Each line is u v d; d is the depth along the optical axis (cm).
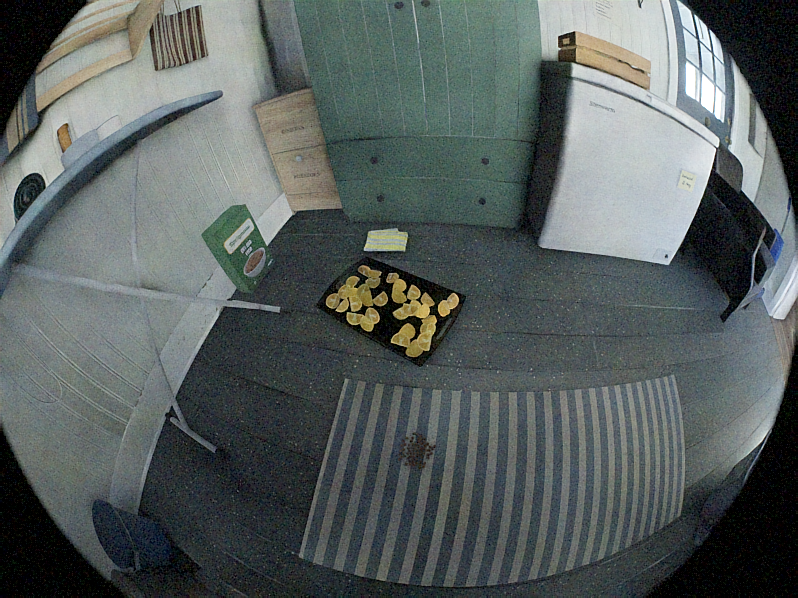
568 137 65.2
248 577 29.4
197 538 36.1
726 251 46.5
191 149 78.5
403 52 68.7
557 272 97.3
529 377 70.0
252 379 81.6
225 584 24.2
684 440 32.1
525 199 103.5
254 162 119.6
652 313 72.1
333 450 62.5
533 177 106.3
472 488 50.2
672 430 37.7
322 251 126.8
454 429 63.1
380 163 107.7
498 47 58.8
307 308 102.1
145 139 55.1
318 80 81.6
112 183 46.9
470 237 119.8
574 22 54.6
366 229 134.8
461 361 78.3
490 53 61.6
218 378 82.5
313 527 45.6
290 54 103.3
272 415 71.8
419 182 111.0
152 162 61.7
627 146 56.6
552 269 98.9
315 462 60.7
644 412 48.0
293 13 81.3
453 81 74.0
